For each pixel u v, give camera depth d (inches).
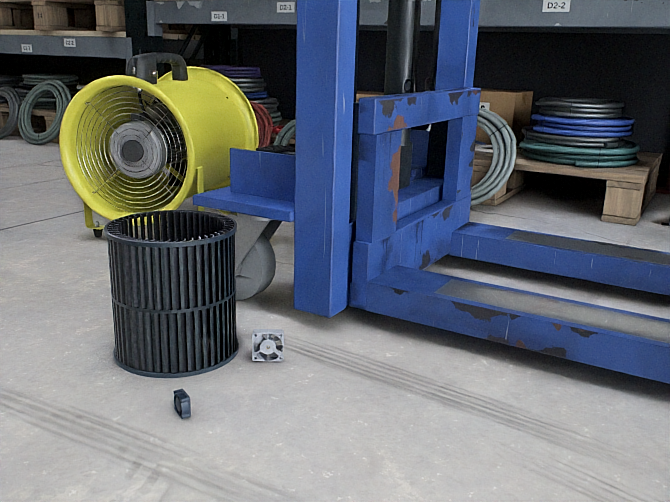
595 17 77.58
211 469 31.44
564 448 33.93
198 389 38.72
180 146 61.80
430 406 37.58
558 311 42.40
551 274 60.78
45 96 133.74
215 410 36.54
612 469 32.31
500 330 42.56
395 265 50.60
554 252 56.18
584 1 77.77
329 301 46.00
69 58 158.33
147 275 38.19
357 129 44.49
